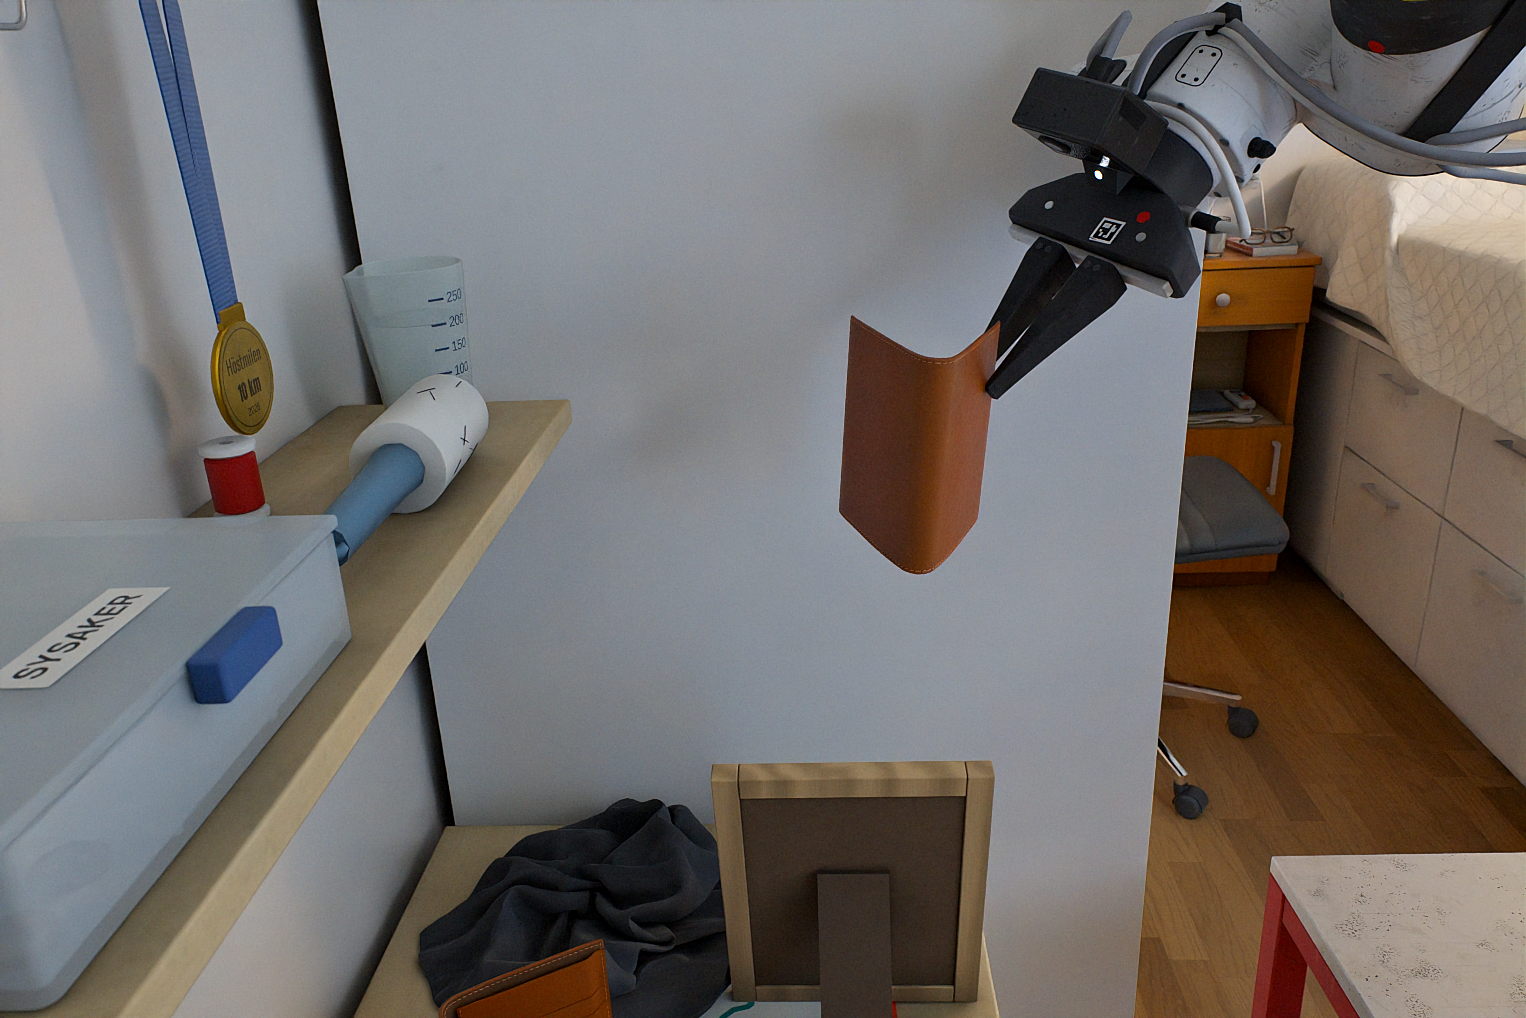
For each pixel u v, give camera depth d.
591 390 0.885
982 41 0.783
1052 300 0.687
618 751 1.001
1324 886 0.962
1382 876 0.970
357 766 0.874
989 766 0.686
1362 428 2.885
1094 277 0.675
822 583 0.934
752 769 0.694
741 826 0.710
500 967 0.810
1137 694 0.956
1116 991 1.067
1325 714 2.630
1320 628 3.005
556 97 0.809
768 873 0.734
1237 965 1.939
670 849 0.889
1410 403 2.650
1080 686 0.956
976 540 0.914
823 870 0.730
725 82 0.800
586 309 0.862
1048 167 0.810
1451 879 0.964
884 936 0.727
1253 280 2.906
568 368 0.879
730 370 0.874
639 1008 0.800
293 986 0.767
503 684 0.982
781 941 0.770
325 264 0.839
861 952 0.729
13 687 0.353
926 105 0.799
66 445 0.552
